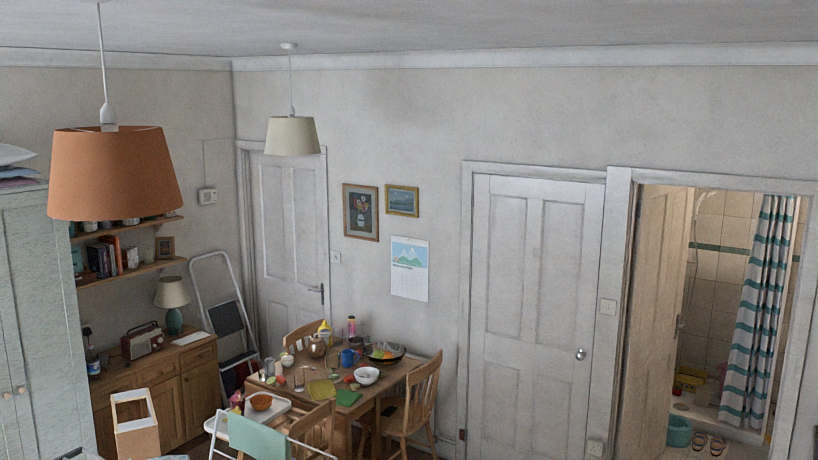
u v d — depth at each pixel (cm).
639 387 376.3
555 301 362.2
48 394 324.8
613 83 320.5
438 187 389.9
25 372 313.2
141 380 385.5
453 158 380.2
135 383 382.1
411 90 387.2
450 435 422.2
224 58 454.4
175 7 171.3
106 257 384.3
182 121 437.8
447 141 380.2
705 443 441.9
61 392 330.8
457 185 382.3
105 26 224.2
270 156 473.1
